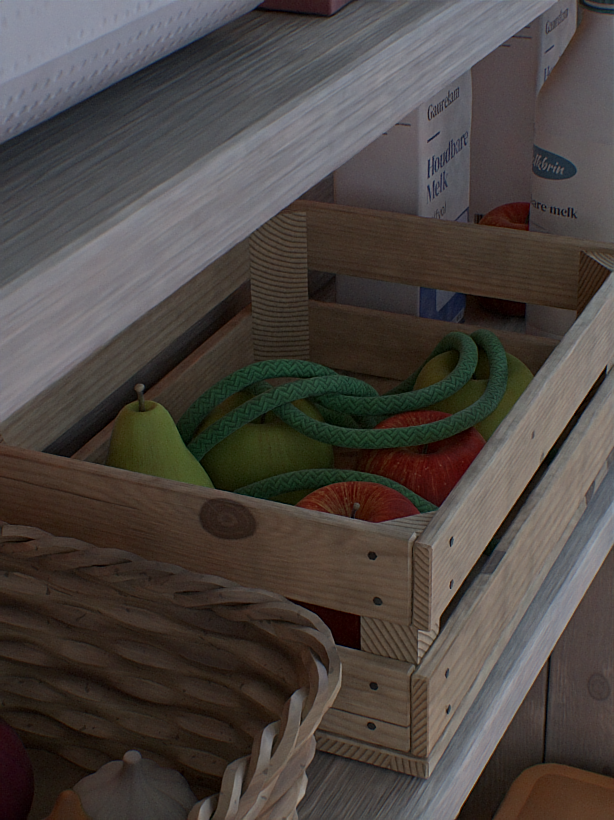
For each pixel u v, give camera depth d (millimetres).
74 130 443
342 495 794
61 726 726
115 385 886
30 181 409
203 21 459
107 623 699
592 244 945
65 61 386
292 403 875
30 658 722
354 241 1007
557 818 1603
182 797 664
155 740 701
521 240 961
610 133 954
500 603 782
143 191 401
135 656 695
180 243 411
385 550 678
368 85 500
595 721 1677
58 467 733
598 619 1622
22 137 439
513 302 1130
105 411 945
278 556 703
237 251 995
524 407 771
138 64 441
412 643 704
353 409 862
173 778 673
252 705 673
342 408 865
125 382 960
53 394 829
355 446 830
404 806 710
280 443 848
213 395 860
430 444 850
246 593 659
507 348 995
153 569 677
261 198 448
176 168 415
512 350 994
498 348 897
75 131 442
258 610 654
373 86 504
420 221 983
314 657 626
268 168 449
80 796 664
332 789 721
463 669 744
